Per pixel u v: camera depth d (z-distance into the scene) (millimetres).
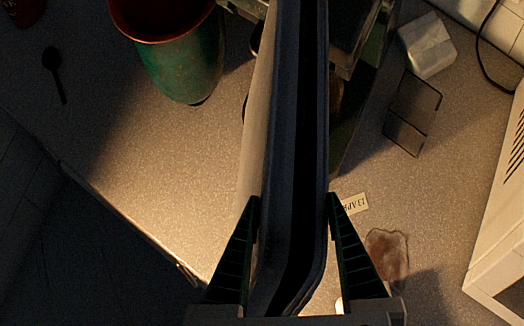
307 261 310
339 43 512
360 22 516
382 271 782
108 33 982
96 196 1590
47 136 917
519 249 538
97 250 1792
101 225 1822
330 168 798
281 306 352
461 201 807
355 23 515
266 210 287
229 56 936
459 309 749
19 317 1727
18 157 1582
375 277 223
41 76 965
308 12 433
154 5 819
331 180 826
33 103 945
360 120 857
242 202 417
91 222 1829
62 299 1740
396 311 195
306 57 407
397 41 902
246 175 418
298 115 399
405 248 791
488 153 830
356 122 821
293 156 312
